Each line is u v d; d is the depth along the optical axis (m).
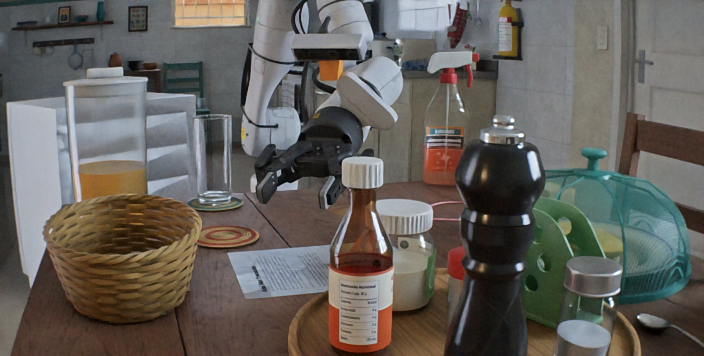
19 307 2.265
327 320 0.528
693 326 0.546
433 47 3.987
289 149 0.756
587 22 2.802
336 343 0.460
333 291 0.455
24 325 0.542
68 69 5.654
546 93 3.174
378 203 0.564
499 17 3.317
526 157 0.351
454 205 1.056
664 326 0.544
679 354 0.492
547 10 3.093
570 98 2.988
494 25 3.589
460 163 0.372
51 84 5.617
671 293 0.633
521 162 0.350
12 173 2.325
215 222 0.937
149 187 2.233
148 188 2.230
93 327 0.556
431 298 0.577
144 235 0.760
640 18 2.548
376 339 0.454
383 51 4.312
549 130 3.175
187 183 2.365
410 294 0.536
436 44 4.296
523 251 0.367
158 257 0.553
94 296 0.552
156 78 5.689
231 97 6.299
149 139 2.206
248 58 1.115
